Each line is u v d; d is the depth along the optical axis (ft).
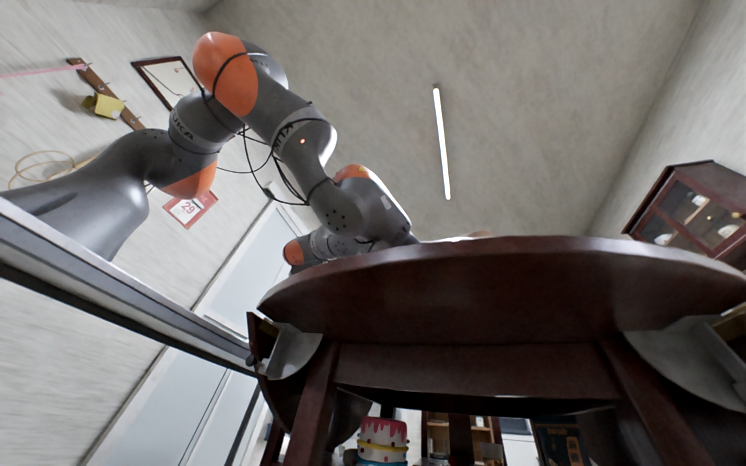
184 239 4.102
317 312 1.375
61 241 0.909
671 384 1.136
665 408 0.898
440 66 5.277
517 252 0.742
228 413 4.219
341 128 6.852
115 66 3.230
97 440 2.549
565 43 4.502
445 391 1.317
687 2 3.651
